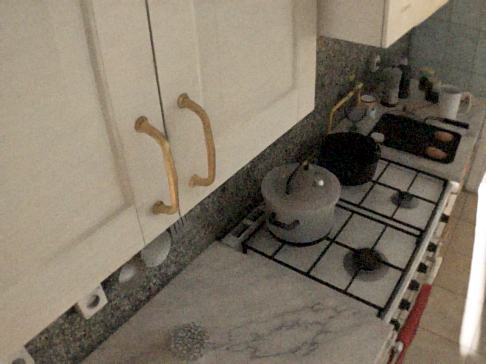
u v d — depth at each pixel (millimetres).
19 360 787
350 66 1868
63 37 371
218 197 1308
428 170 1649
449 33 2439
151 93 489
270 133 755
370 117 1977
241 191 1412
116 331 1089
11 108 349
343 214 1506
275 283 1209
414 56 2676
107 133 463
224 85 601
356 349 1009
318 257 1287
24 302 422
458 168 1622
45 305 449
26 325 432
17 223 391
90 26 391
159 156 536
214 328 1091
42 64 361
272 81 706
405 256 1317
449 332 1963
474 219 2644
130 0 416
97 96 435
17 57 337
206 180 585
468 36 2368
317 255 1350
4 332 408
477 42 2350
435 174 1637
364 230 1431
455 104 1849
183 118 550
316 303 1141
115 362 1008
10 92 343
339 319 1090
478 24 2287
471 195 2853
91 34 396
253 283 1214
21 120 362
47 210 418
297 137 1635
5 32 319
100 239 494
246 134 690
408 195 1529
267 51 664
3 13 311
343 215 1501
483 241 2468
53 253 449
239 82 629
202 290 1201
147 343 1057
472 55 2413
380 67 2248
